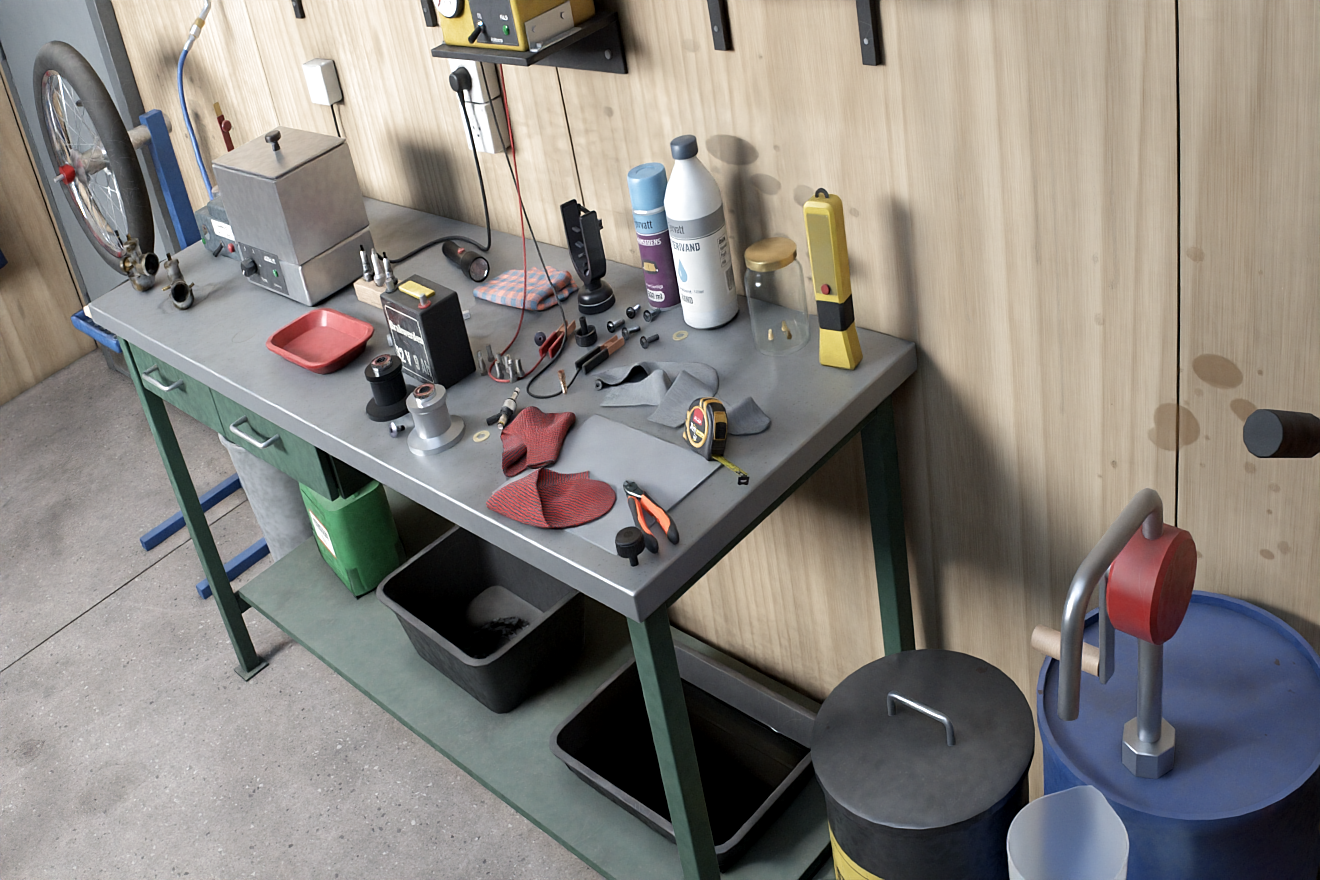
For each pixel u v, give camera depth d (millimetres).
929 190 1746
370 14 2571
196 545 3004
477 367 2097
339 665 2771
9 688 3322
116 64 3578
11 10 4069
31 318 4878
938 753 1696
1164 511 1681
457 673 2581
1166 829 1374
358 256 2471
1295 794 1356
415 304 2019
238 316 2491
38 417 4685
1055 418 1752
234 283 2639
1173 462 1639
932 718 1748
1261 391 1501
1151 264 1542
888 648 2104
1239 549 1617
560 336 2088
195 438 4260
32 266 4840
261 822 2734
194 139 3003
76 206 3439
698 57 1957
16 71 4288
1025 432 1802
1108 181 1538
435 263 2486
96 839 2787
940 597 2077
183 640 3338
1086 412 1709
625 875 2154
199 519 2978
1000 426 1832
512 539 1709
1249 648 1551
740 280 2105
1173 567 1301
